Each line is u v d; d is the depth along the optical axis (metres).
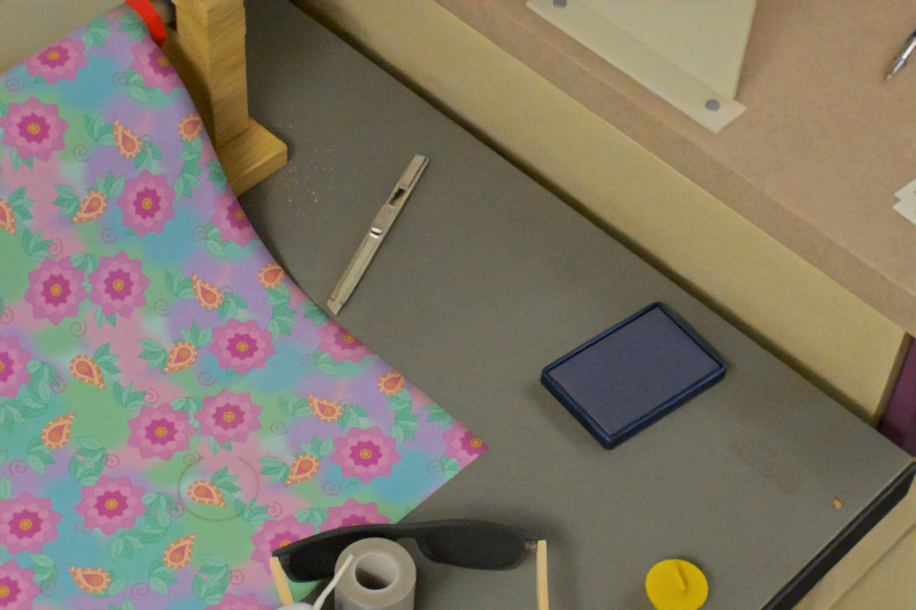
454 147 1.283
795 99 1.212
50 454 1.107
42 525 1.081
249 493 1.101
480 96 1.323
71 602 1.050
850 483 1.125
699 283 1.258
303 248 1.221
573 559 1.083
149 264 1.159
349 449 1.123
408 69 1.370
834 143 1.189
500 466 1.121
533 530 1.094
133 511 1.090
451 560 1.070
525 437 1.135
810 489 1.121
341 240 1.226
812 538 1.099
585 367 1.156
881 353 1.163
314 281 1.204
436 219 1.242
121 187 1.140
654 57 1.225
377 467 1.116
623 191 1.263
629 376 1.153
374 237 1.224
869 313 1.151
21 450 1.103
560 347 1.179
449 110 1.360
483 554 1.063
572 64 1.229
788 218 1.158
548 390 1.155
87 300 1.136
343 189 1.255
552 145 1.293
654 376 1.154
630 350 1.166
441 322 1.187
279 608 0.988
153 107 1.148
